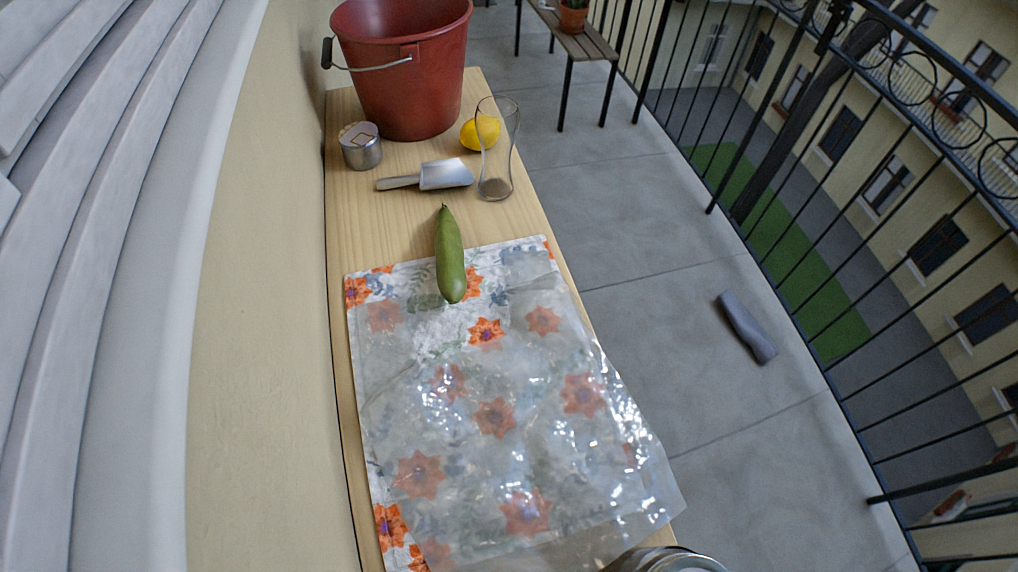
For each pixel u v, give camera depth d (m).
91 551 0.123
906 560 1.029
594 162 1.928
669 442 1.257
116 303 0.186
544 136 2.005
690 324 1.491
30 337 0.136
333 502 0.344
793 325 1.509
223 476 0.187
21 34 0.154
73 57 0.188
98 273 0.178
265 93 0.379
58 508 0.121
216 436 0.191
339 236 0.567
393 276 0.532
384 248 0.560
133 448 0.148
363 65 0.554
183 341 0.184
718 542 1.091
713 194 1.729
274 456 0.255
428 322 0.501
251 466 0.220
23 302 0.135
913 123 0.845
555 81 2.284
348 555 0.337
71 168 0.174
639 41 4.177
